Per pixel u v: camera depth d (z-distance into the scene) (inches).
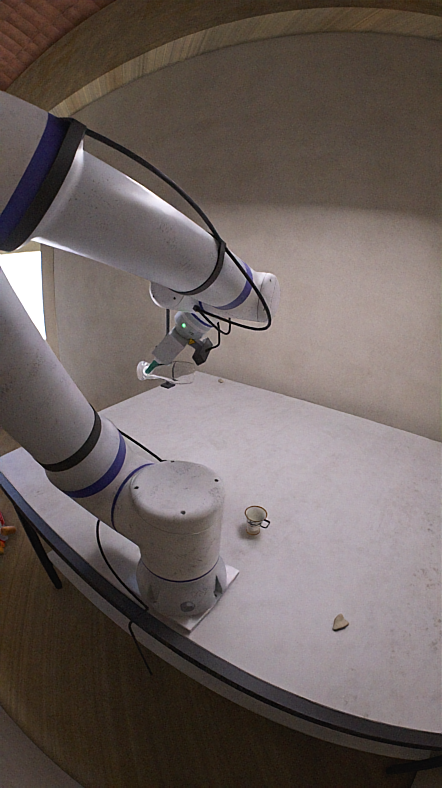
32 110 4.58
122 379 97.80
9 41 37.85
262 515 30.40
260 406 59.44
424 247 43.44
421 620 19.49
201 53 42.05
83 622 45.34
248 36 33.85
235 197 58.09
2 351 11.33
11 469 36.00
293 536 30.26
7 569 51.90
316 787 18.11
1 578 49.32
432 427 54.24
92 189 7.85
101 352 99.01
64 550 26.10
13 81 67.52
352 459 43.94
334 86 35.94
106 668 37.70
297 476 39.89
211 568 20.76
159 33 35.18
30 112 4.52
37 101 61.93
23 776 9.44
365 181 43.80
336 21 22.58
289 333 64.29
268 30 30.64
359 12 17.19
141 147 63.15
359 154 41.72
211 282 15.94
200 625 20.76
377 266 49.71
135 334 87.79
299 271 58.09
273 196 54.11
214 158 56.12
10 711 24.30
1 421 13.47
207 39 35.66
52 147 5.56
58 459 16.43
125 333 89.84
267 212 56.23
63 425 15.53
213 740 27.69
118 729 27.51
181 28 32.77
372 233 47.63
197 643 19.22
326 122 41.33
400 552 27.37
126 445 21.48
